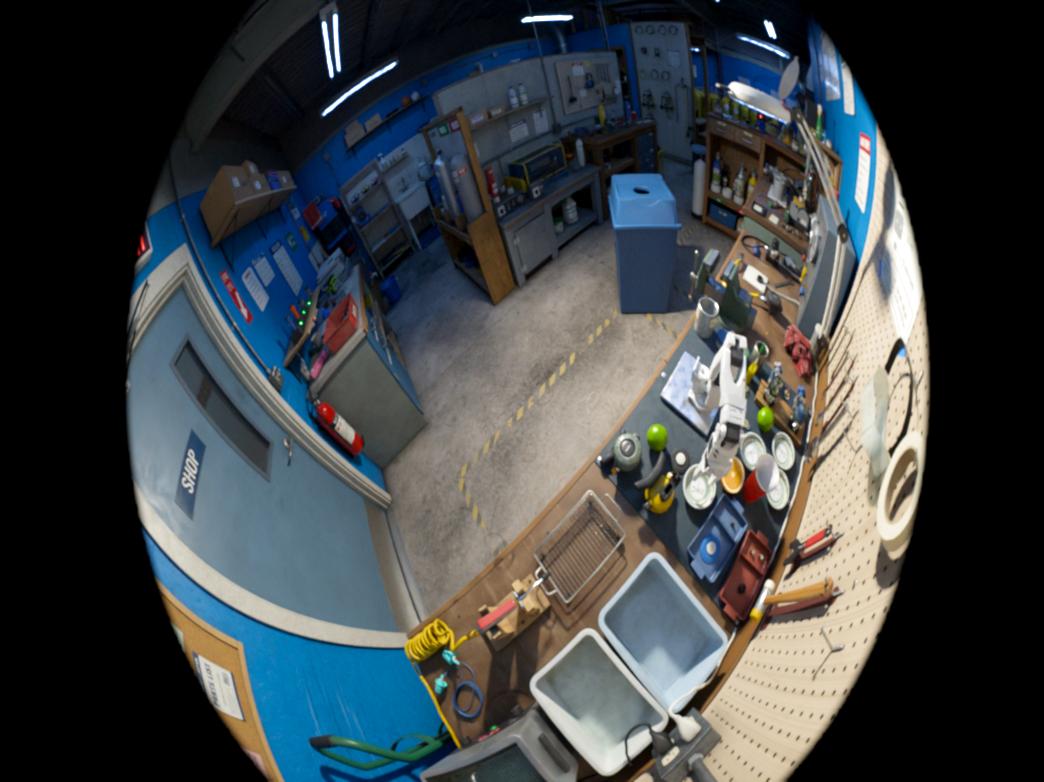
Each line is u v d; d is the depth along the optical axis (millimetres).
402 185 3869
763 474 440
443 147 2196
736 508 462
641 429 677
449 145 2066
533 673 442
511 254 2446
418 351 2680
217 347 554
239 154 721
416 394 2196
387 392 1750
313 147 2502
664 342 1874
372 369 1597
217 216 450
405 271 3964
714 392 549
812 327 536
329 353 1463
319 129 2403
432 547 1567
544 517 640
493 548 1480
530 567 582
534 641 484
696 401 629
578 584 531
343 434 1438
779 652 148
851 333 267
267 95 790
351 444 1496
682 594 383
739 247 928
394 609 1157
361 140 2968
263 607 335
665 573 418
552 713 317
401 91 2930
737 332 711
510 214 2320
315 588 703
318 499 1073
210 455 380
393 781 267
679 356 750
